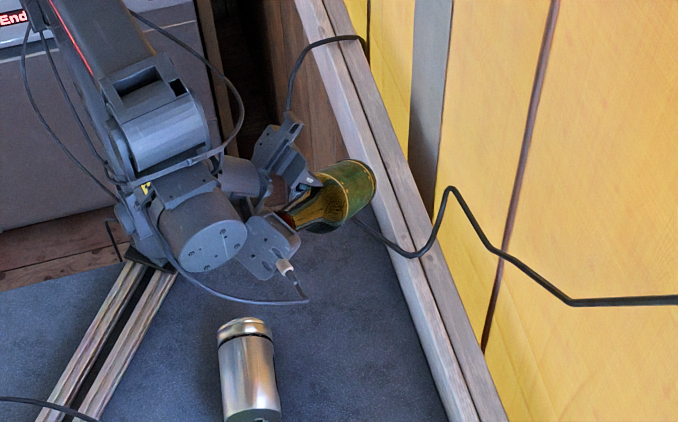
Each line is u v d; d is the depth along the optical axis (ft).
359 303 3.799
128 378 3.652
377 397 3.575
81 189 7.186
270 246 2.727
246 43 8.808
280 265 2.713
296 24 5.154
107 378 3.582
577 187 2.557
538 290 3.094
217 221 2.524
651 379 2.391
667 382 2.301
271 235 2.719
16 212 7.201
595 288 2.607
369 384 3.605
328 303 3.803
